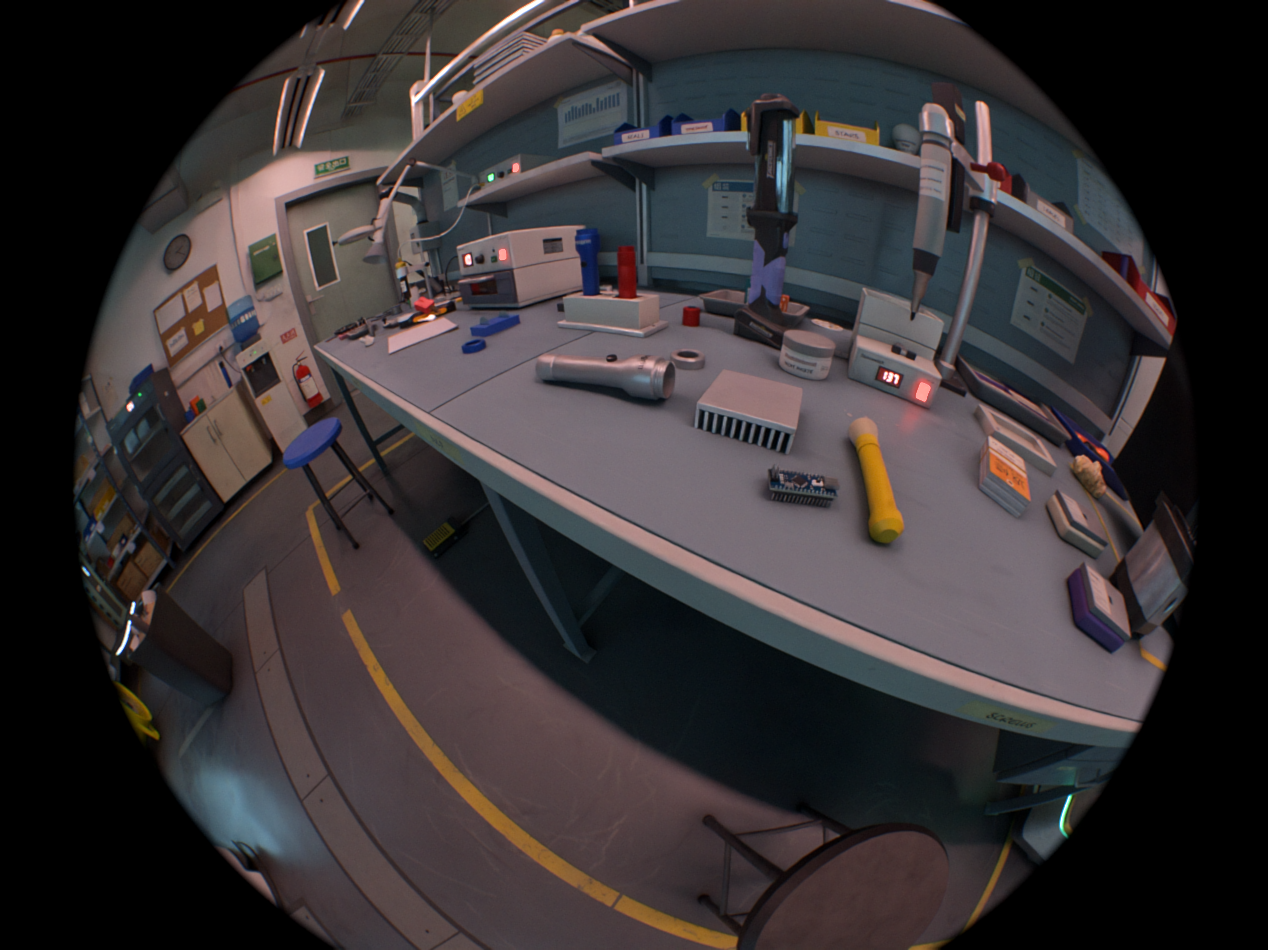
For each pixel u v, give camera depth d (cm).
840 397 28.3
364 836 28.0
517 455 21.9
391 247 202.3
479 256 56.6
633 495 18.7
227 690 38.3
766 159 24.4
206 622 55.3
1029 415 25.7
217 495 109.0
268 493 132.8
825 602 12.9
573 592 96.8
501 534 114.4
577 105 49.8
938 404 28.9
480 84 34.5
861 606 12.5
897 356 27.8
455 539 110.9
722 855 38.3
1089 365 19.0
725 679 74.7
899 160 21.7
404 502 127.3
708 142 35.8
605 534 17.8
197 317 66.9
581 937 19.2
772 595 13.8
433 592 94.3
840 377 32.2
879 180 33.4
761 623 14.3
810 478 17.9
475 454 23.0
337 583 91.9
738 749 59.8
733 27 17.2
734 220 57.1
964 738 42.7
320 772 37.9
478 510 122.6
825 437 22.9
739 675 75.2
